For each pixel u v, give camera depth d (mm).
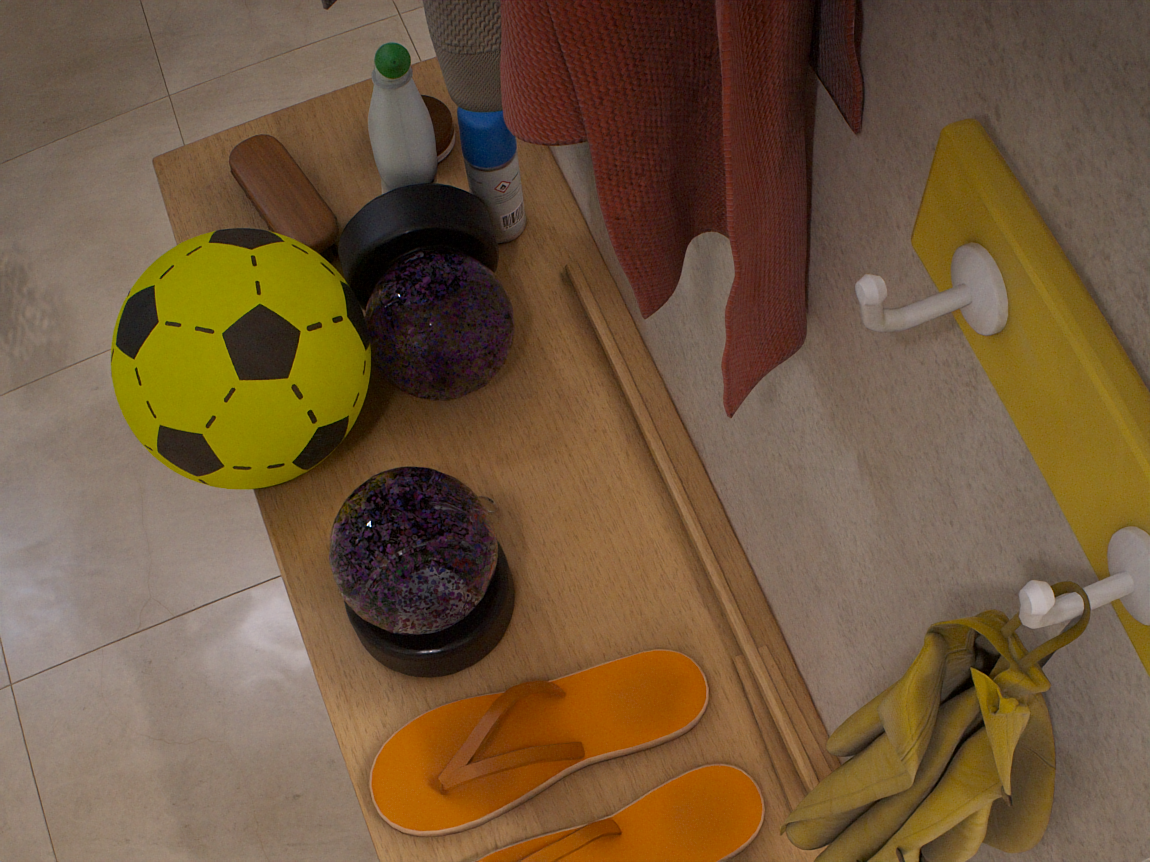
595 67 507
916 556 682
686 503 1035
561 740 985
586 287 1090
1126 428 404
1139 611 428
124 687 1496
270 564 1533
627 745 981
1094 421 420
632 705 991
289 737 1478
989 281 441
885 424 651
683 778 974
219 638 1510
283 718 1484
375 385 1080
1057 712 583
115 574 1534
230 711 1487
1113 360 409
